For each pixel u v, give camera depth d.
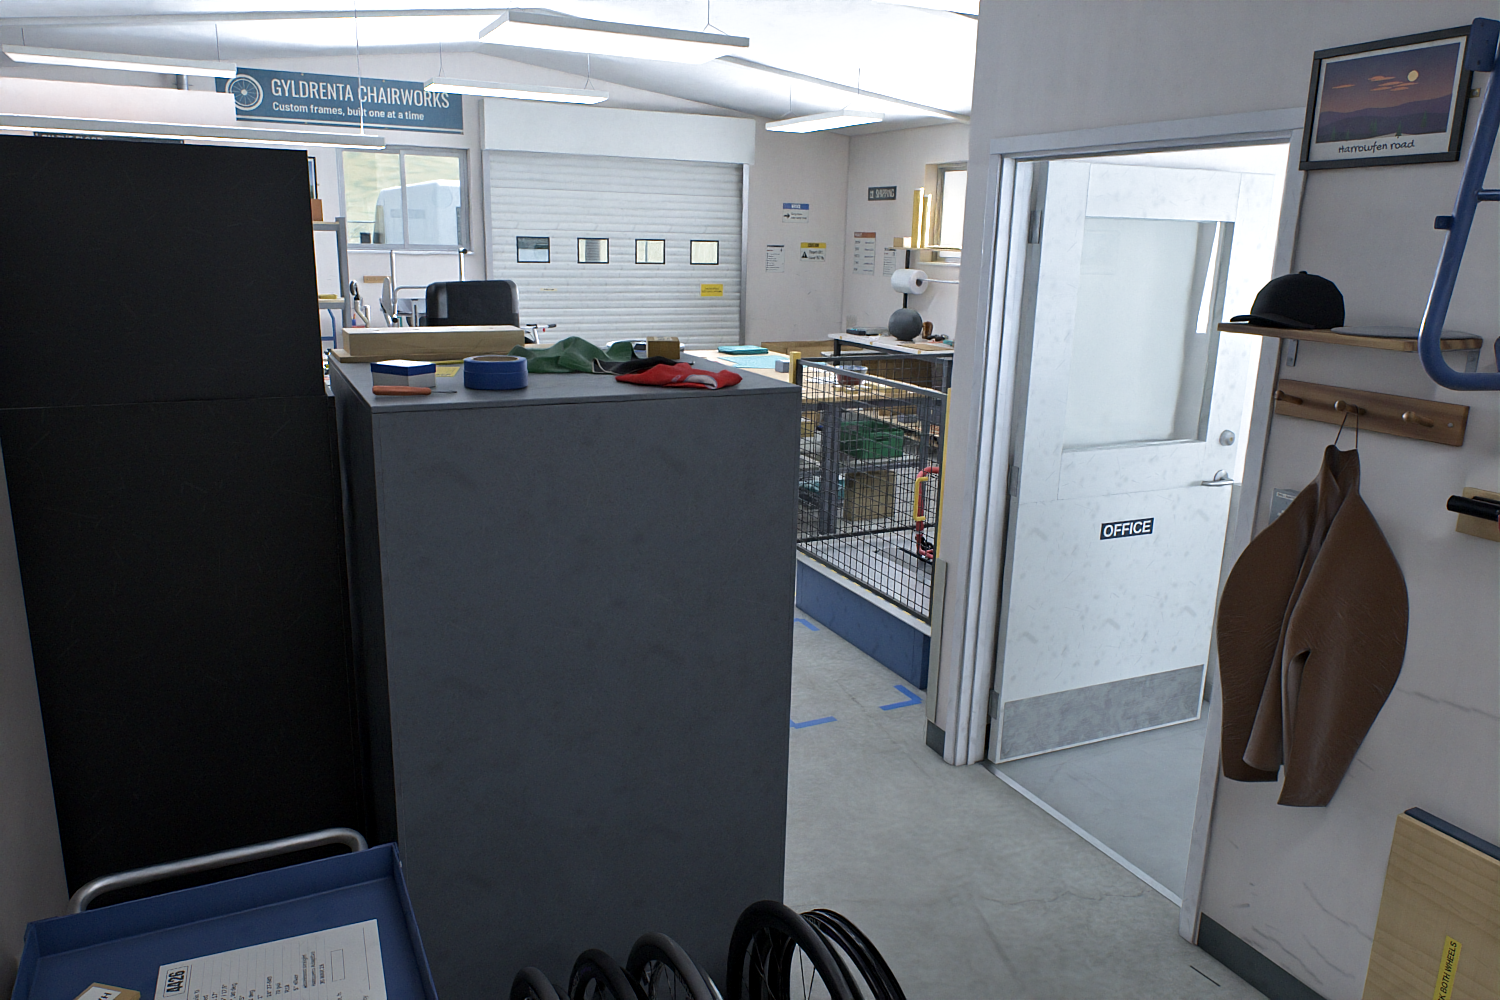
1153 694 3.918
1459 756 2.112
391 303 5.993
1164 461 3.668
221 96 5.160
